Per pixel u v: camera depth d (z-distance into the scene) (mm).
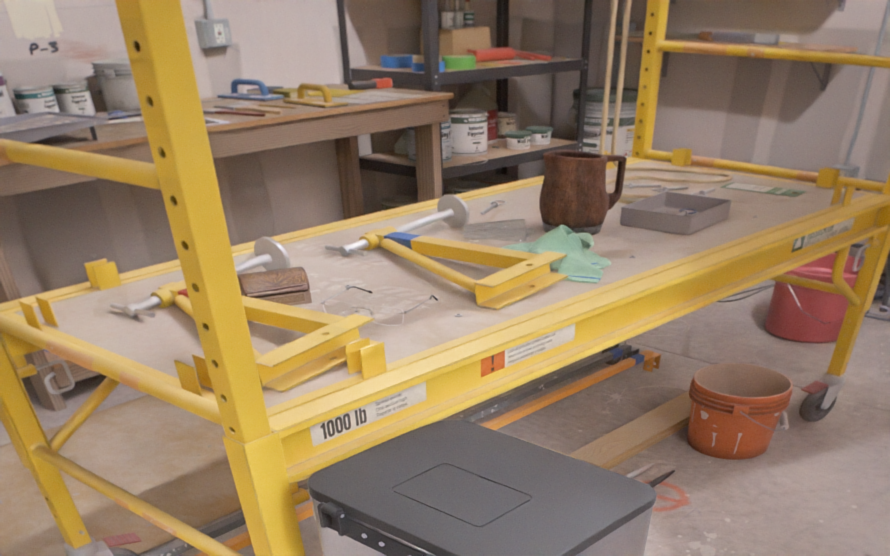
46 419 2555
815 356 2912
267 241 1445
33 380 2559
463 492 923
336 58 3207
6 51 2427
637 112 2287
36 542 2015
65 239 2871
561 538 851
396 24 3303
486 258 1469
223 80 2948
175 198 804
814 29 3235
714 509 2119
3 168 2086
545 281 1409
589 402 2615
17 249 2775
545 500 909
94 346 1234
